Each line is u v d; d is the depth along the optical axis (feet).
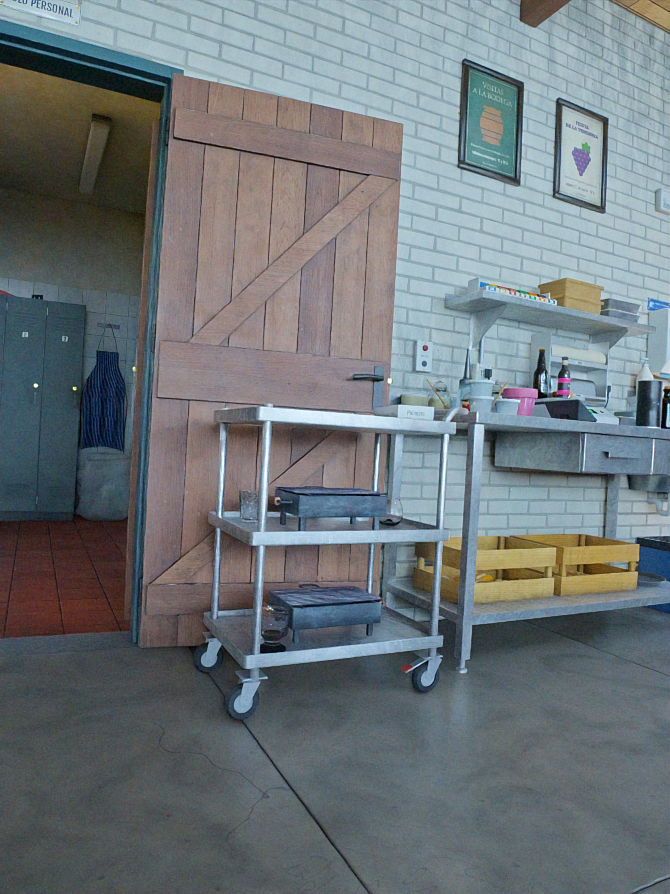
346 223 7.684
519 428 7.653
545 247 9.815
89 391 18.093
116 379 18.338
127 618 8.149
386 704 6.000
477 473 6.958
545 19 9.371
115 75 7.096
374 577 7.961
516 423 7.081
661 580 9.417
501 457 9.037
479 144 9.145
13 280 17.221
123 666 6.569
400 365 8.682
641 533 11.010
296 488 6.337
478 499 6.976
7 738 4.842
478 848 3.824
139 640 7.229
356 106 8.272
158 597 7.081
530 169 9.640
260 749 4.971
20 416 16.078
